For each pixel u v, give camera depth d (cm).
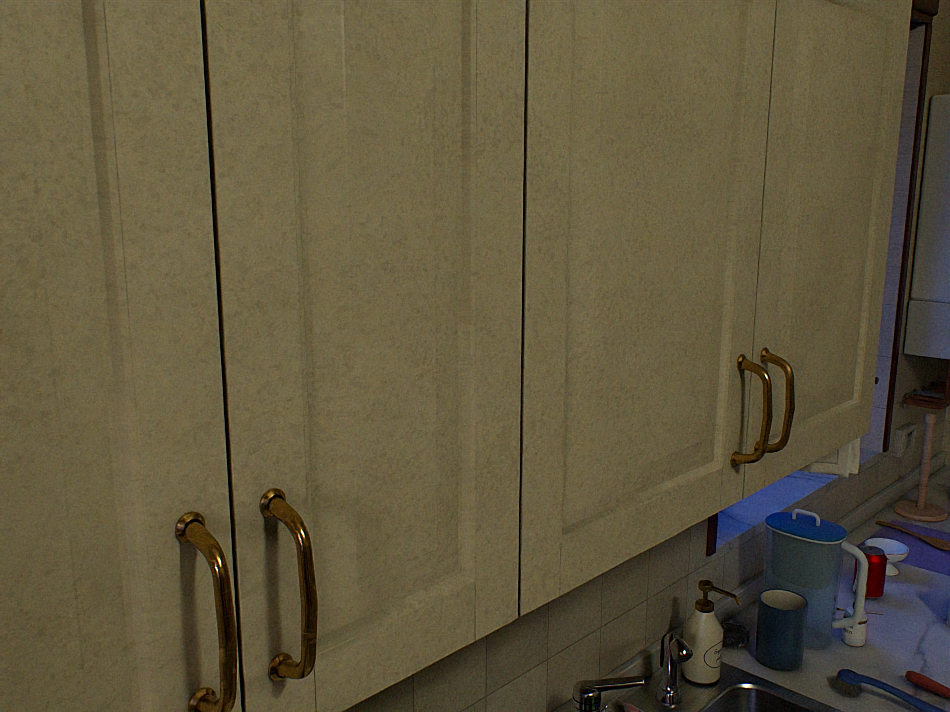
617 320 90.0
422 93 66.9
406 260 68.1
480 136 71.8
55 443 50.7
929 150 241.0
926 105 239.4
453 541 77.6
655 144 90.3
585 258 85.1
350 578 68.9
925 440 248.6
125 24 50.1
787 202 115.2
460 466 77.0
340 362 65.2
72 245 50.2
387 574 71.8
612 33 82.6
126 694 56.9
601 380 89.5
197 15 53.0
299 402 62.6
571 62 78.7
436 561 76.0
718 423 110.0
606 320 88.6
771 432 122.2
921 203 244.5
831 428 135.9
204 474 57.9
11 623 50.4
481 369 76.0
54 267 49.5
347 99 62.0
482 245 73.8
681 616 179.7
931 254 244.5
